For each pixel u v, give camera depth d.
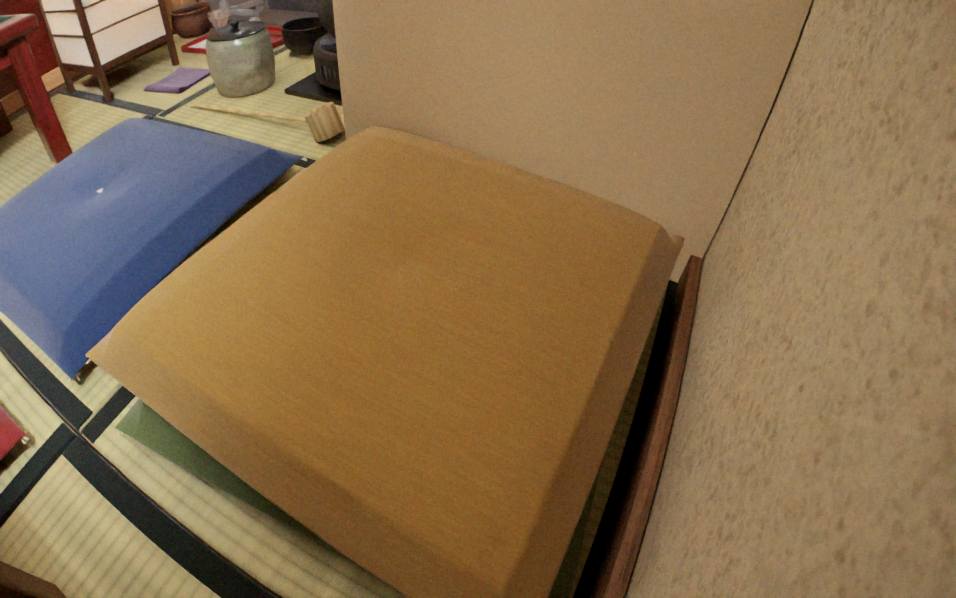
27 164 0.789
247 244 0.431
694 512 0.271
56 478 0.389
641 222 0.490
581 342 0.374
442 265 0.422
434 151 0.550
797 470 0.170
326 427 0.315
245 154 0.673
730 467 0.246
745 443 0.239
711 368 0.369
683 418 0.396
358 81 0.634
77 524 0.363
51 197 0.593
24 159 0.803
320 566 0.370
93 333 0.468
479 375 0.345
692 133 0.482
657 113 0.486
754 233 0.373
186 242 0.575
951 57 0.122
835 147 0.235
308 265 0.411
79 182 0.620
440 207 0.471
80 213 0.567
